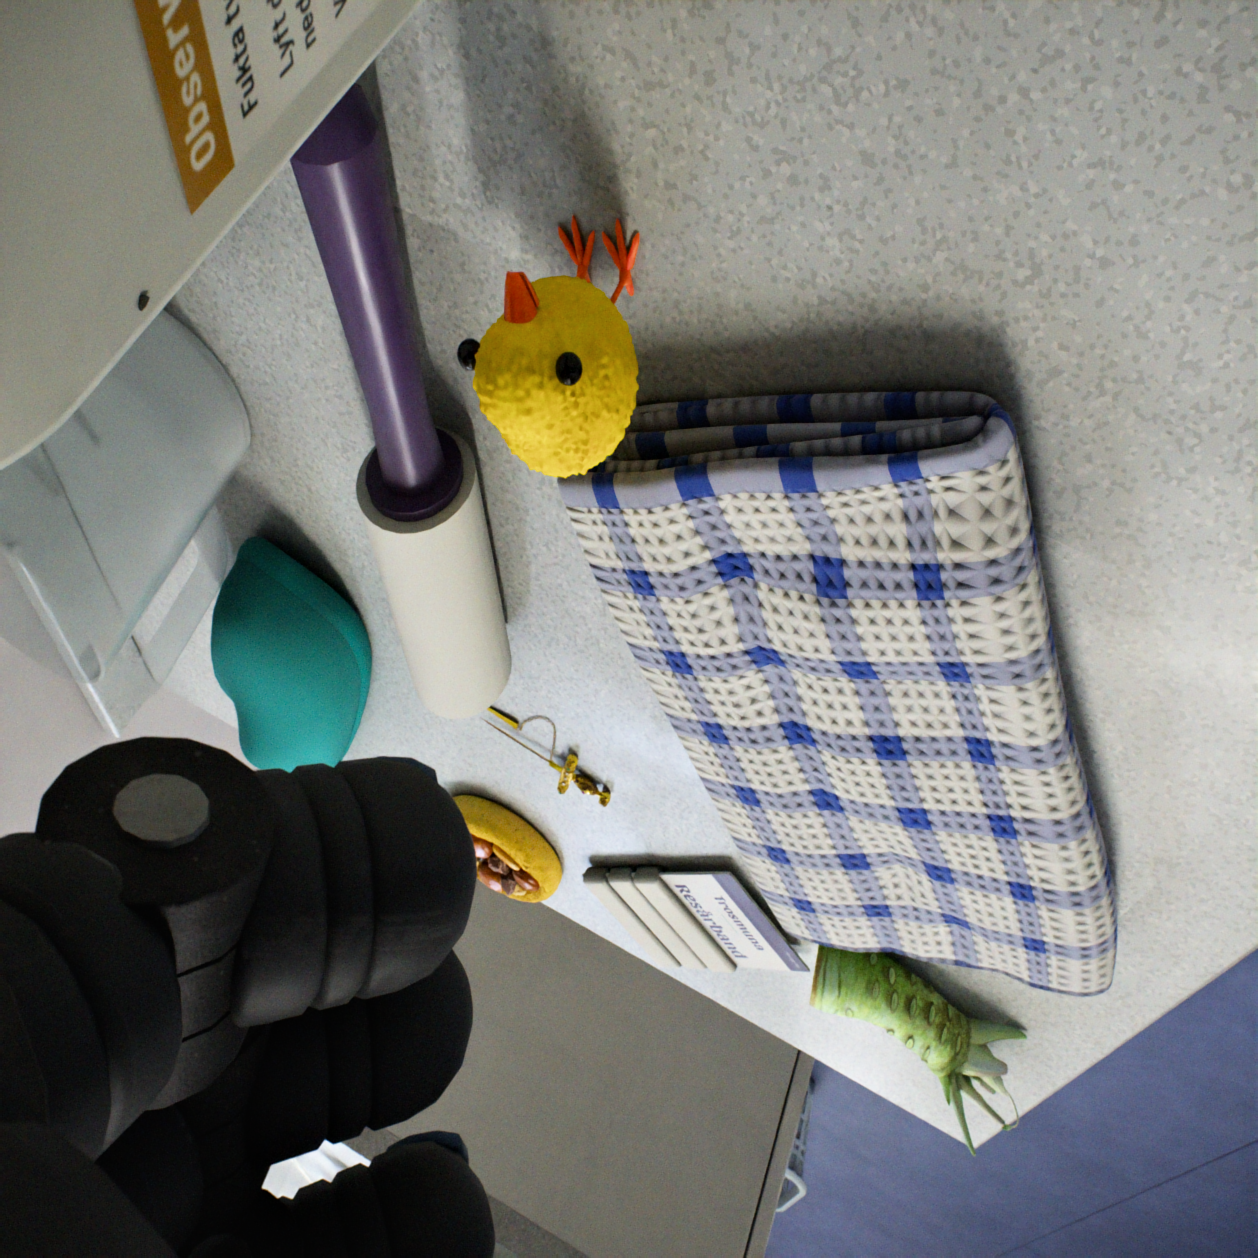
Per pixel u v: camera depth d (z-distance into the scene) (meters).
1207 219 0.226
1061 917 0.375
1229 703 0.312
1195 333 0.244
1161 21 0.206
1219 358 0.245
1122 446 0.271
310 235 0.355
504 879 0.621
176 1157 0.105
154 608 0.634
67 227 0.149
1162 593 0.296
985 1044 0.505
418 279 0.346
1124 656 0.318
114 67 0.148
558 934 1.187
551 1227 1.047
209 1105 0.109
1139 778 0.350
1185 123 0.216
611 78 0.267
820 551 0.313
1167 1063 2.101
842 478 0.287
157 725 0.768
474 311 0.344
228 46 0.167
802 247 0.275
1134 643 0.313
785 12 0.237
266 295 0.387
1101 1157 2.517
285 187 0.346
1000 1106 0.566
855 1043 0.597
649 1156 1.085
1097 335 0.255
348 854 0.100
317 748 0.543
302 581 0.487
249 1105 0.113
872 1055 0.597
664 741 0.471
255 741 0.533
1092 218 0.237
